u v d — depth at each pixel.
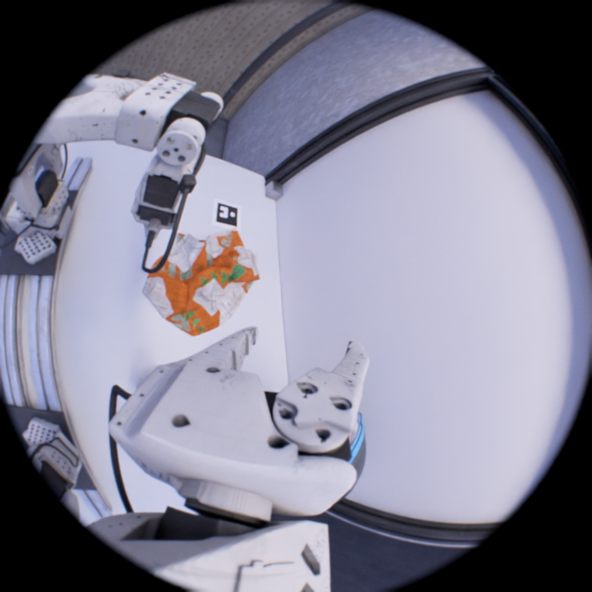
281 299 0.484
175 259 0.315
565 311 0.071
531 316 0.121
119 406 0.204
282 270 0.486
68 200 0.105
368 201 0.316
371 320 0.316
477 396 0.173
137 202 0.113
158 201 0.108
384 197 0.293
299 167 0.431
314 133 0.578
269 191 0.479
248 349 0.109
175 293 0.304
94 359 0.191
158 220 0.135
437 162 0.210
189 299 0.303
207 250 0.348
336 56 0.431
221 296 0.366
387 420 0.275
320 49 0.492
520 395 0.117
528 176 0.090
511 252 0.144
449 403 0.204
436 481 0.177
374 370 0.305
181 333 0.310
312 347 0.409
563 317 0.073
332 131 0.320
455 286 0.215
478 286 0.188
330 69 0.476
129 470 0.171
